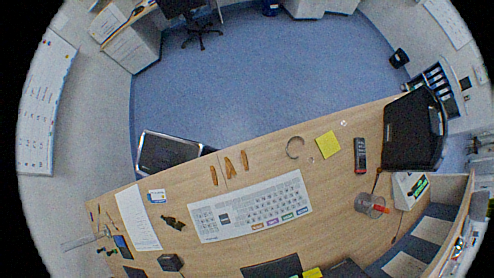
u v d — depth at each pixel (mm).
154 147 709
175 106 1256
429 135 204
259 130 1220
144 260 391
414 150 263
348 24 1424
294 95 1257
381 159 432
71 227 228
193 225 418
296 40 1346
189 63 1317
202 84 1279
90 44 429
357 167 415
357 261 389
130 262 383
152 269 386
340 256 397
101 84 716
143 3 613
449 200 239
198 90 1272
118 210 418
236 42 1343
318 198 427
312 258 400
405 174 391
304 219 420
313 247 406
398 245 361
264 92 1261
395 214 408
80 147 482
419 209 402
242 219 404
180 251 404
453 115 522
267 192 416
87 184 493
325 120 457
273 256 405
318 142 438
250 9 1434
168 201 428
